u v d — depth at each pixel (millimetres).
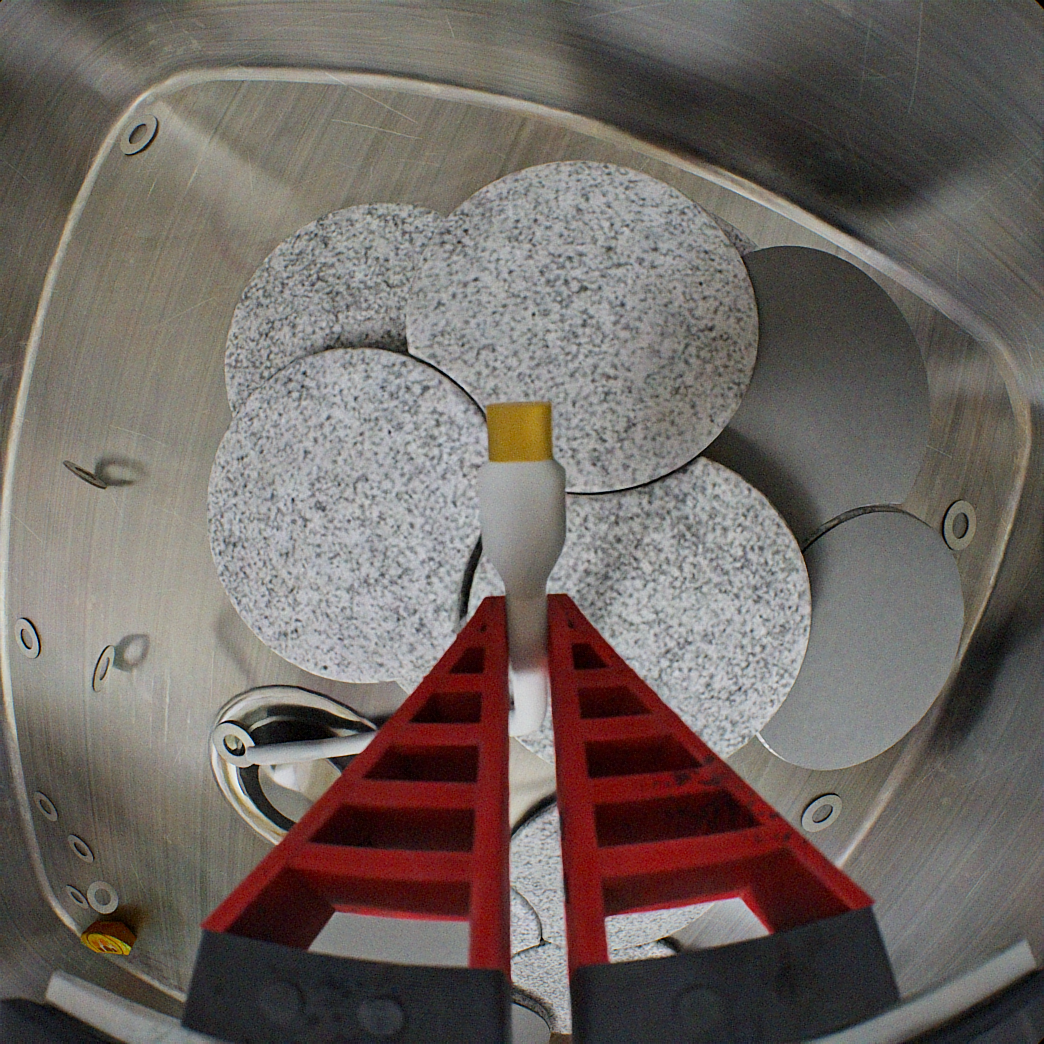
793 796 176
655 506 134
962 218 103
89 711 177
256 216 148
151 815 184
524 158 145
